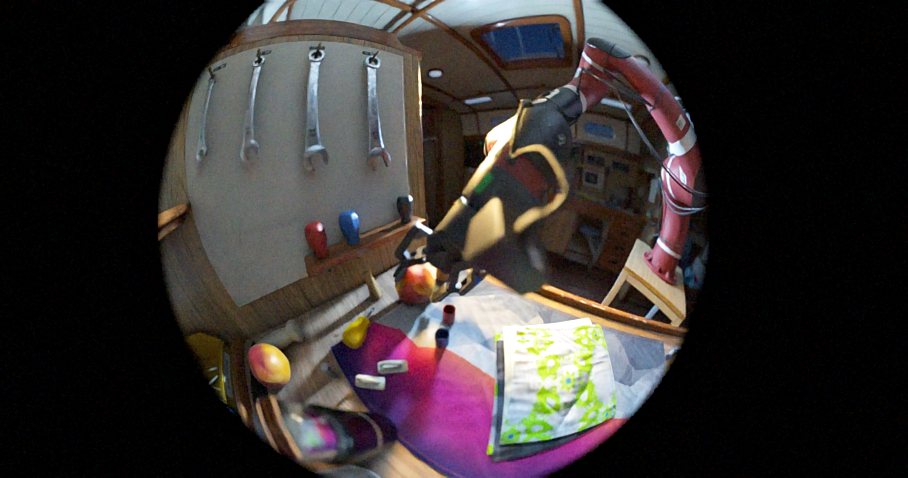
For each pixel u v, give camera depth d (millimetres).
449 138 2086
